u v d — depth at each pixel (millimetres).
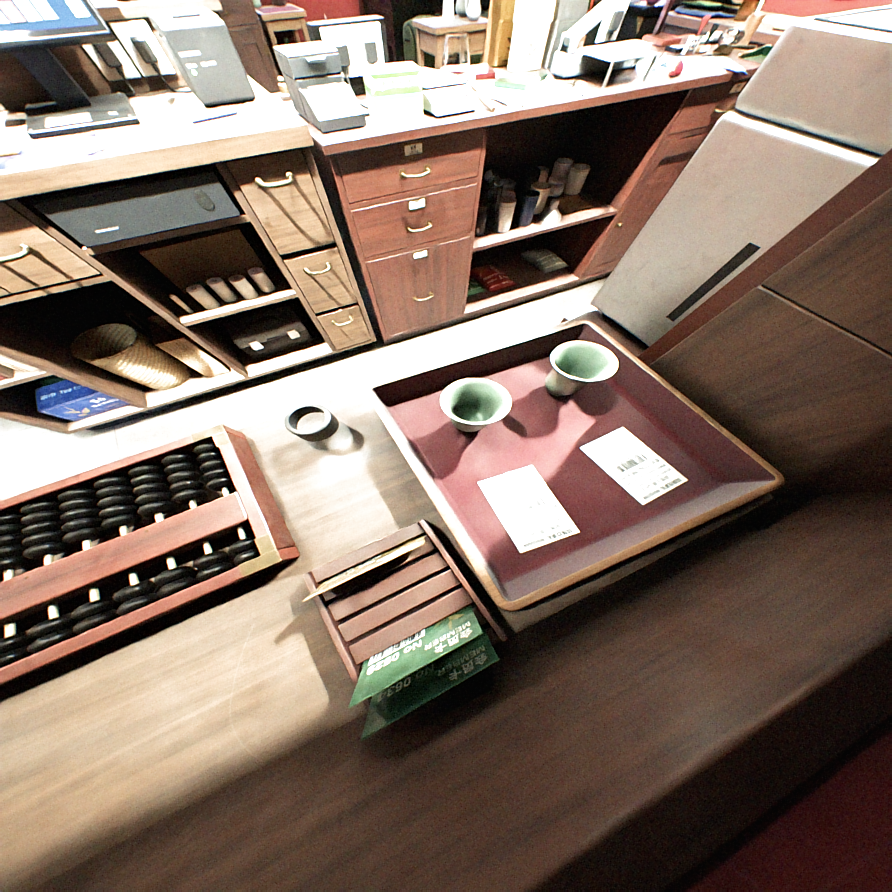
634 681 120
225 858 119
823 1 1475
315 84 676
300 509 243
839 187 185
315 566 222
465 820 94
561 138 1251
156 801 166
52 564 199
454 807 100
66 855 157
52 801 167
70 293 1098
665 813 78
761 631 118
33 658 174
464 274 1232
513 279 1603
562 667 147
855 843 69
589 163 1241
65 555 228
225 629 204
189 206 685
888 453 172
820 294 160
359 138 688
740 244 237
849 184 171
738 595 144
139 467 234
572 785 91
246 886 104
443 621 185
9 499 219
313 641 200
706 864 75
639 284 321
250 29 2063
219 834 133
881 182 162
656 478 245
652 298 318
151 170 605
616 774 89
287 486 252
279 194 734
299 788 141
